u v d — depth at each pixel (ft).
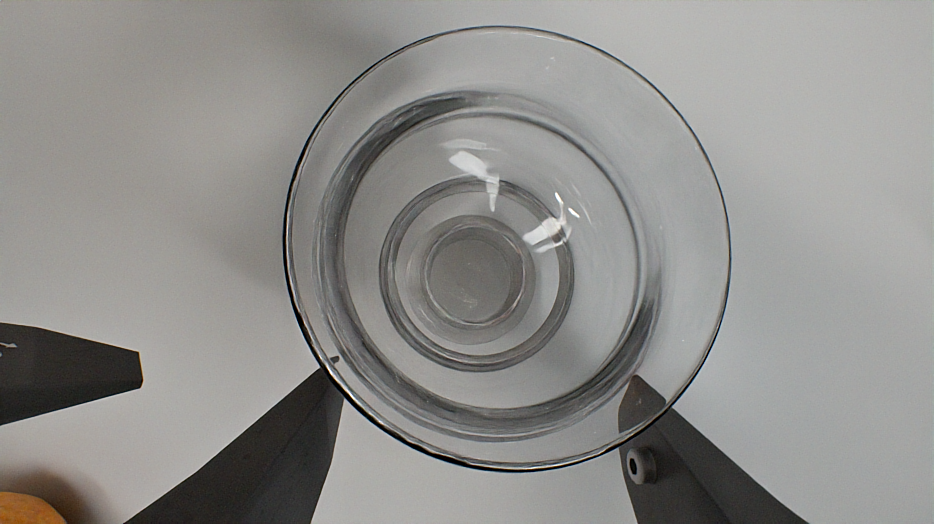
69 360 0.281
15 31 0.760
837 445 0.717
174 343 0.787
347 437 0.778
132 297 0.785
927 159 0.672
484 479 0.766
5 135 0.777
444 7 0.705
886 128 0.673
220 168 0.754
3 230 0.792
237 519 0.225
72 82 0.760
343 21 0.718
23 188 0.783
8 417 0.252
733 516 0.236
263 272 0.764
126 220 0.774
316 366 0.771
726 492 0.250
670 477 0.281
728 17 0.676
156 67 0.747
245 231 0.760
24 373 0.258
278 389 0.780
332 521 0.793
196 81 0.744
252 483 0.239
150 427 0.803
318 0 0.718
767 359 0.714
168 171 0.761
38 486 0.830
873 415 0.709
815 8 0.666
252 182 0.752
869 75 0.668
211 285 0.772
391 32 0.714
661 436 0.290
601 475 0.750
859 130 0.676
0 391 0.245
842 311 0.699
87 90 0.759
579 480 0.753
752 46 0.677
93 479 0.820
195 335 0.782
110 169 0.768
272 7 0.725
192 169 0.757
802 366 0.711
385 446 0.774
